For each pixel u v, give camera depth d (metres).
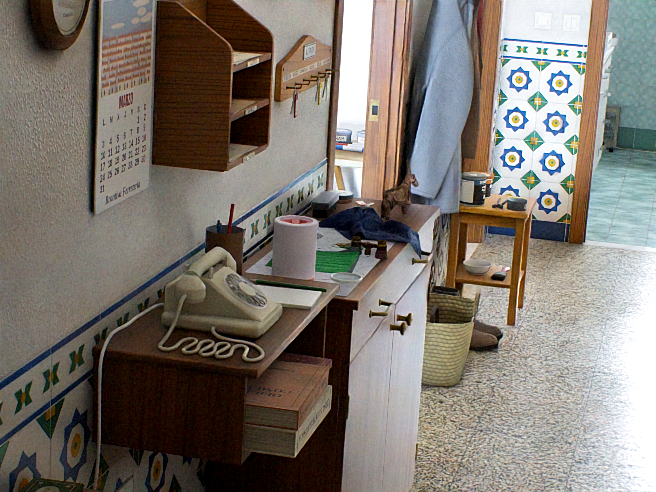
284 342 2.557
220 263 2.692
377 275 3.213
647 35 10.240
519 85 7.428
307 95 3.701
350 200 3.908
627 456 4.726
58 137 2.247
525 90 7.426
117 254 2.546
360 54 5.961
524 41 7.373
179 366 2.436
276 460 3.150
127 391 2.476
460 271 6.203
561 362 5.629
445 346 5.214
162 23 2.597
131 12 2.445
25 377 2.216
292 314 2.718
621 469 4.616
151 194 2.678
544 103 7.418
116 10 2.380
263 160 3.376
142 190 2.630
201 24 2.580
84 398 2.457
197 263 2.564
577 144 7.424
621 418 5.065
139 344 2.496
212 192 3.031
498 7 7.135
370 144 4.958
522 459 4.651
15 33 2.062
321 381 2.622
